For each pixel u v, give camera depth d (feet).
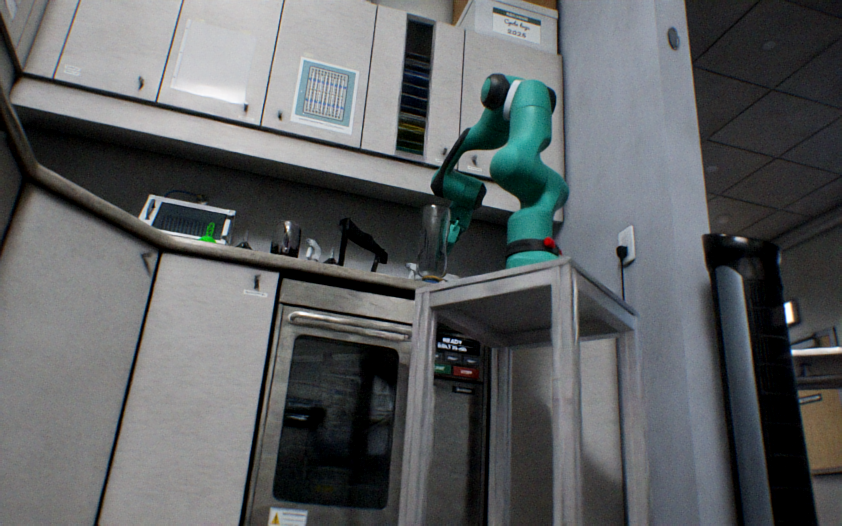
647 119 6.872
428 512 5.501
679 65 6.924
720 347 5.195
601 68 8.047
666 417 5.734
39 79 6.966
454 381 5.979
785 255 19.465
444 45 8.631
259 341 5.633
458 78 8.502
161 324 5.453
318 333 5.778
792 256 19.212
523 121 5.705
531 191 5.512
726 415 5.018
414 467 4.583
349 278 6.010
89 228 5.079
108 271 5.180
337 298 5.936
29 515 4.402
